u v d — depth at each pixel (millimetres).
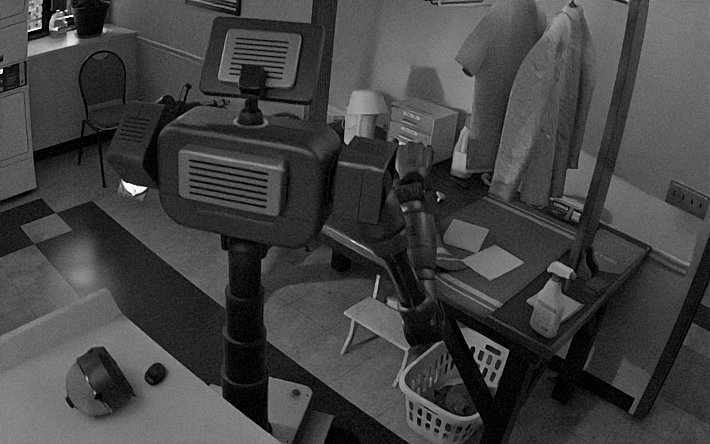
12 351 1737
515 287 2282
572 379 2987
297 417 2485
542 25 2362
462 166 3025
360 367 3201
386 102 3522
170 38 4792
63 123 4963
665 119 2471
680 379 3273
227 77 1754
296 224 1777
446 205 2806
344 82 3688
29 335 1788
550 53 2012
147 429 1627
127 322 2010
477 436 2846
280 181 1673
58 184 4583
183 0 4526
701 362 3416
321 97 3133
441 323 1987
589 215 2259
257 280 2001
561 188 2434
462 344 2379
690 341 3601
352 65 3603
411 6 3192
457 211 2759
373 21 3395
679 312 2684
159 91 5131
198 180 1724
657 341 2809
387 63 3427
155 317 3362
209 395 1775
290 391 2610
